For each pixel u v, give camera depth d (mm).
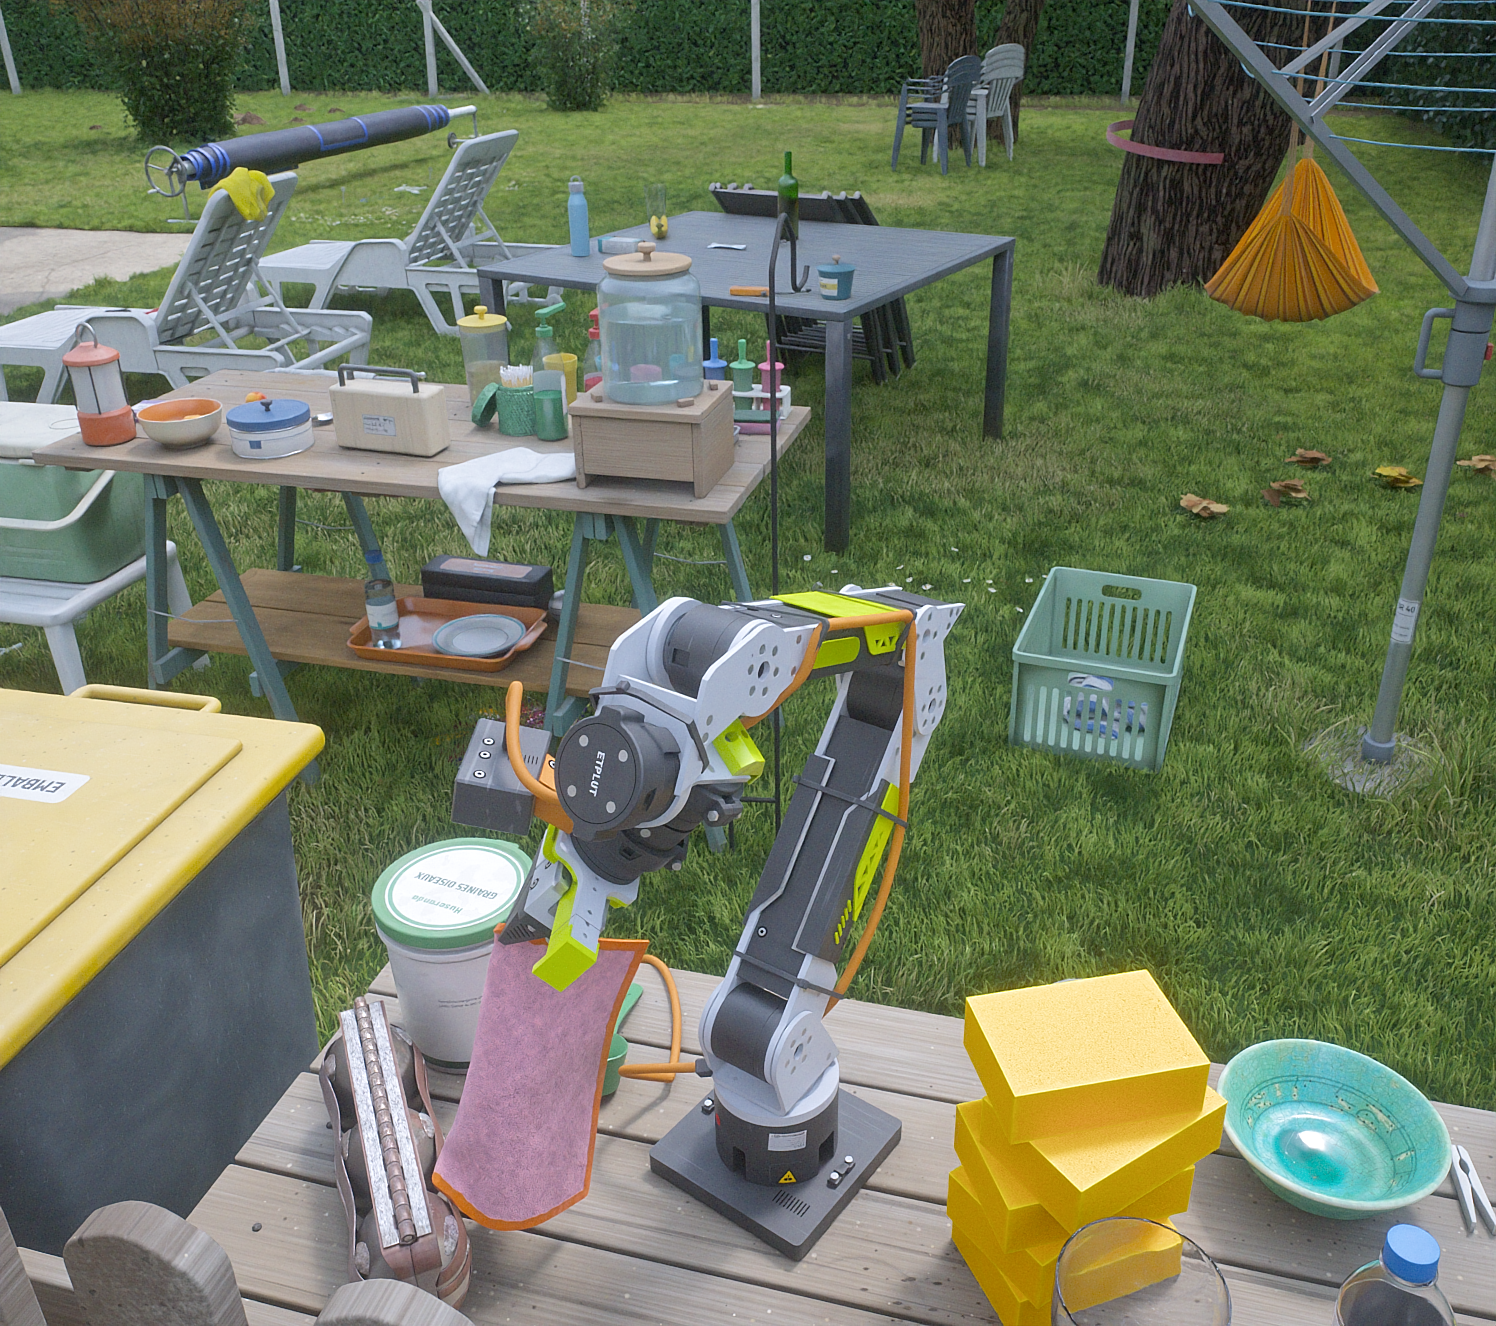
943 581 3985
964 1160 914
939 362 6036
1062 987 901
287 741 1402
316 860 2749
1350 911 2546
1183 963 2421
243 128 16068
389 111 12284
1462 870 2680
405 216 10004
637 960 920
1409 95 15495
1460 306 2584
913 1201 993
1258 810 2890
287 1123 1070
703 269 4406
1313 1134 1019
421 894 1087
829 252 4637
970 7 12506
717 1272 945
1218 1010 2341
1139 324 6653
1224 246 7182
